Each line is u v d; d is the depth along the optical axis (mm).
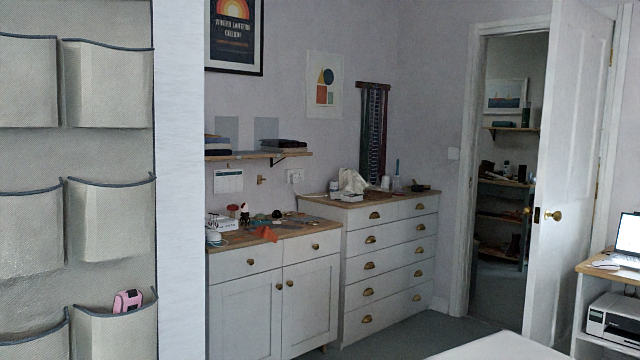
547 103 2170
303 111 3095
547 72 2160
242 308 2344
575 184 2514
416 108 3617
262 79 2836
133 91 862
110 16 878
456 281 3460
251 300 2378
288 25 2926
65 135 848
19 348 773
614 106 2659
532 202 4835
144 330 929
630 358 2662
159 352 1035
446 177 3476
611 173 2694
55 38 770
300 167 3135
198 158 1046
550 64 2148
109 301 939
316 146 3215
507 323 3402
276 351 2528
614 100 2657
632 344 2204
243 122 2777
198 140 1041
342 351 2925
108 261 929
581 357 2461
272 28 2844
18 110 742
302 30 3009
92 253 857
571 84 2333
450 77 3393
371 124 3563
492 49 5017
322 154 3264
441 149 3488
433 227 3480
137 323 913
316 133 3201
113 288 942
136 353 928
